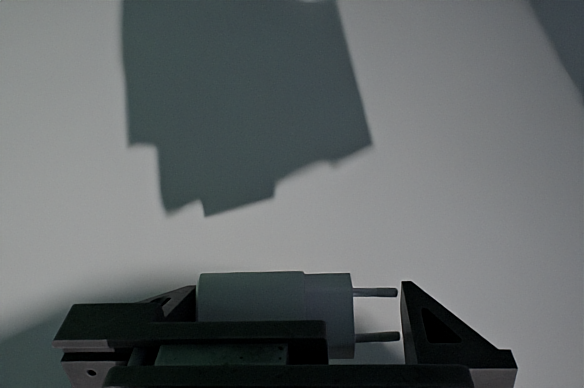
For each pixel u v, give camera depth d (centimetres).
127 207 28.7
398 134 32.5
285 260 28.3
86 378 17.2
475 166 32.1
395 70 34.7
